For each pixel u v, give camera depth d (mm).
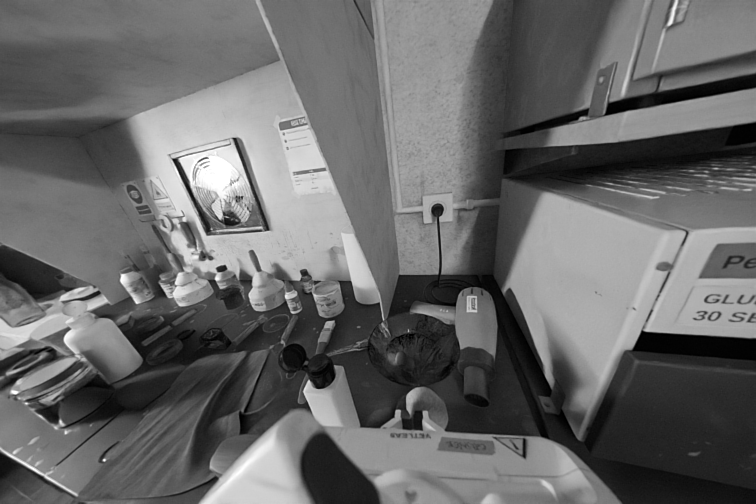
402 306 565
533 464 123
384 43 502
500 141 460
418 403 203
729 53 152
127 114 694
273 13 180
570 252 268
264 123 605
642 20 170
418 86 535
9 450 384
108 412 425
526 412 315
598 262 223
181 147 715
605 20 203
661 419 206
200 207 806
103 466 335
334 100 289
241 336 547
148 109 683
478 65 489
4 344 886
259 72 552
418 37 496
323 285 613
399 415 195
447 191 620
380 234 512
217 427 357
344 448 144
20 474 1160
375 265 459
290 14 202
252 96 583
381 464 129
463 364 355
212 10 350
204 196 814
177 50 431
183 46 423
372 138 471
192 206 794
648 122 163
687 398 190
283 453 62
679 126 160
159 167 777
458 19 467
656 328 187
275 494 57
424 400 203
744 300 162
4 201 674
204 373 475
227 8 351
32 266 1614
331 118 278
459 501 100
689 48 156
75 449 369
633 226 182
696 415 195
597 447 243
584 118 219
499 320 497
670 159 404
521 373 376
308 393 256
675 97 276
